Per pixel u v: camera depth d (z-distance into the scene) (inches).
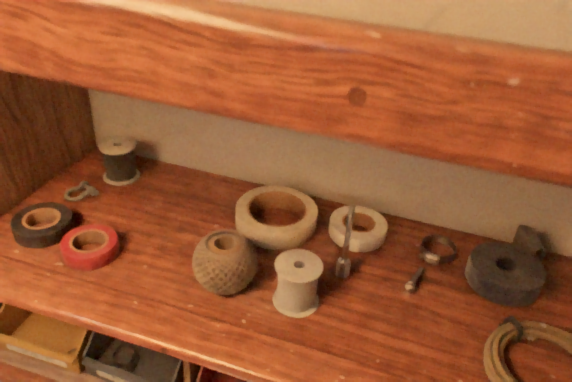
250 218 26.42
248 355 20.36
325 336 21.86
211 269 22.25
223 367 20.06
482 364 21.17
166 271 24.47
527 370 21.07
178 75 11.53
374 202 28.93
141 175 30.81
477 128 10.04
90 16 11.48
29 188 28.48
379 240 26.25
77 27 11.73
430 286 24.57
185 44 11.09
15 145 26.87
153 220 27.47
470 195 26.92
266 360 20.22
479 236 27.80
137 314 21.74
